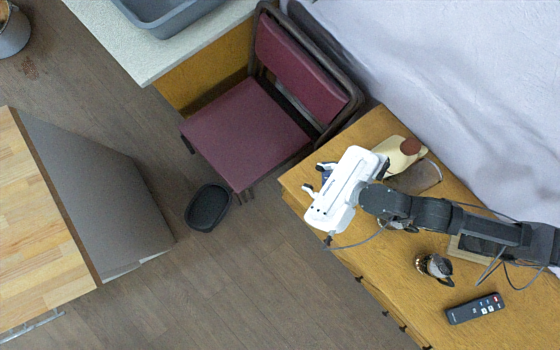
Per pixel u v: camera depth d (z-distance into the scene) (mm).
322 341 1823
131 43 1108
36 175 1006
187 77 1261
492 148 880
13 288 960
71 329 1820
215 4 1100
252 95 1399
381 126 1140
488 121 820
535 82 644
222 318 1835
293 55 1067
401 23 813
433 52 799
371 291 1565
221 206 1711
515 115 741
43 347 1805
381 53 962
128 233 1357
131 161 1919
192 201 1725
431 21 736
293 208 1736
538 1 537
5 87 2009
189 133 1375
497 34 635
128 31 1114
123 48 1105
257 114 1389
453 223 583
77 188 1167
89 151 1438
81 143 1405
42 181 1004
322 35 1151
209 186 1730
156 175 1943
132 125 1983
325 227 660
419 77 906
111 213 1311
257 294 1855
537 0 537
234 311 1841
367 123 1141
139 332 1821
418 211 597
